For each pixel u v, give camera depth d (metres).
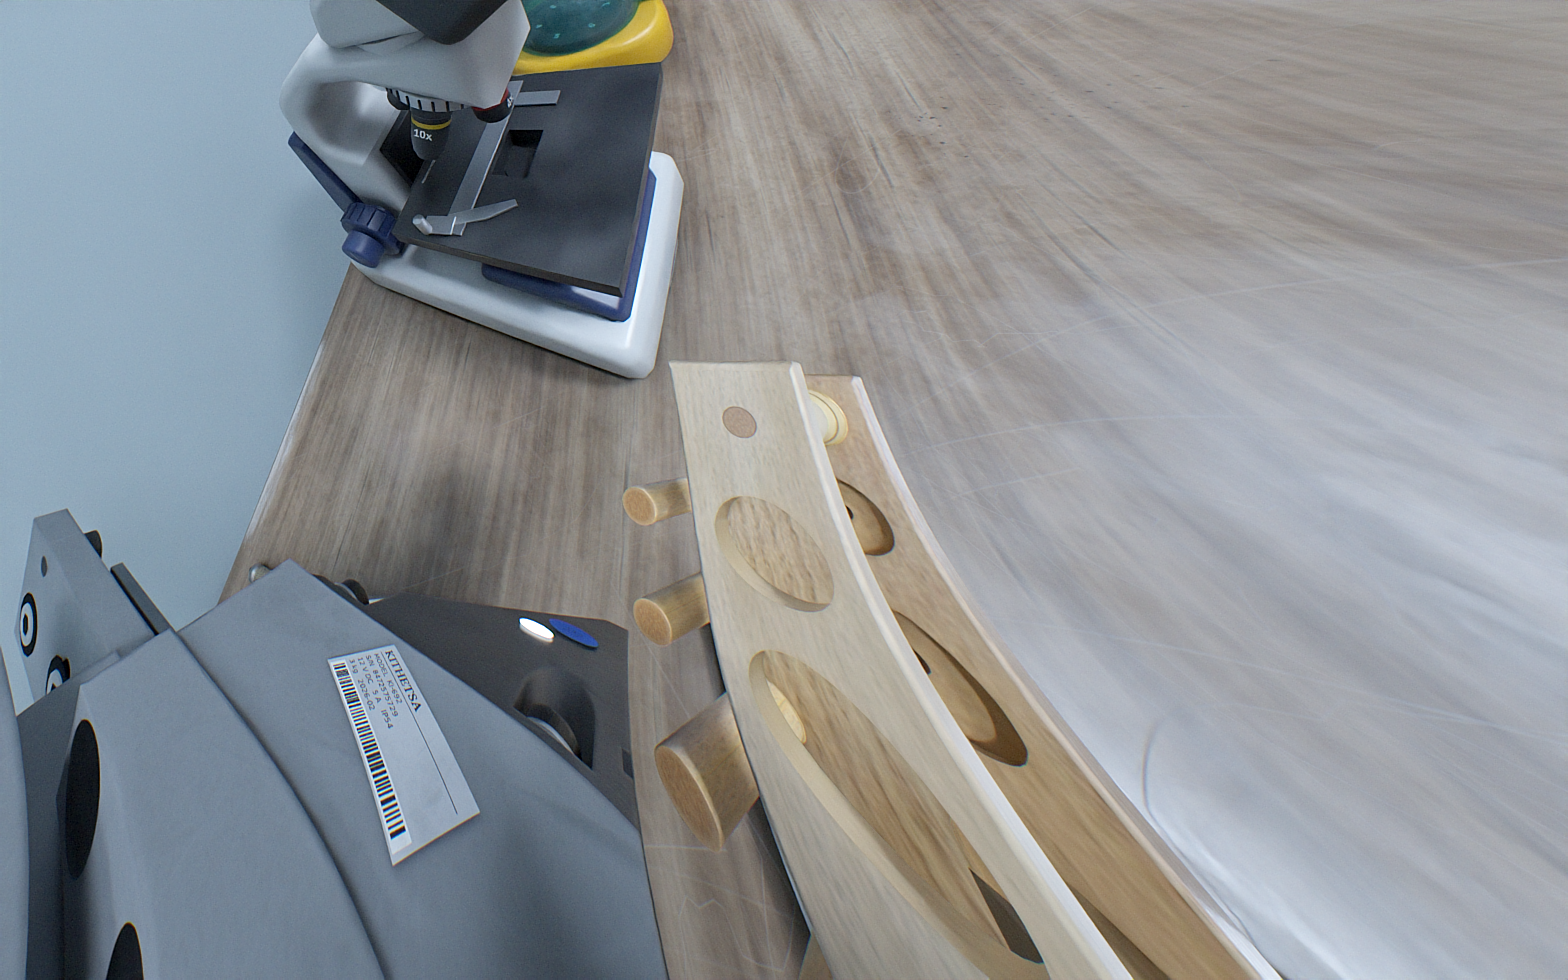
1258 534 0.119
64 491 0.240
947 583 0.053
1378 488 0.119
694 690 0.142
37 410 0.238
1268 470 0.123
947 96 0.214
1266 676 0.111
